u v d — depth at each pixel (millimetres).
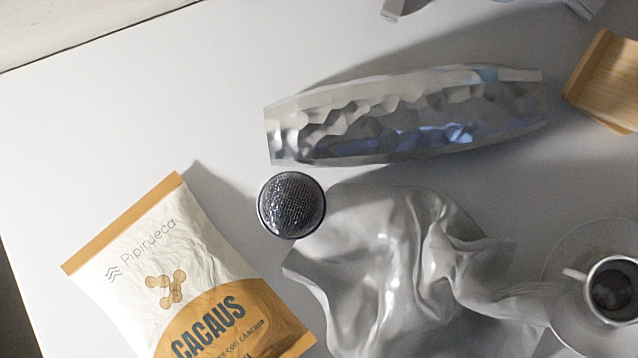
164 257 1454
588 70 1477
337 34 1494
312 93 1451
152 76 1493
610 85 1460
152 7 1458
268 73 1492
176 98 1491
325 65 1493
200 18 1496
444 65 1492
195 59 1494
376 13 1496
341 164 1454
